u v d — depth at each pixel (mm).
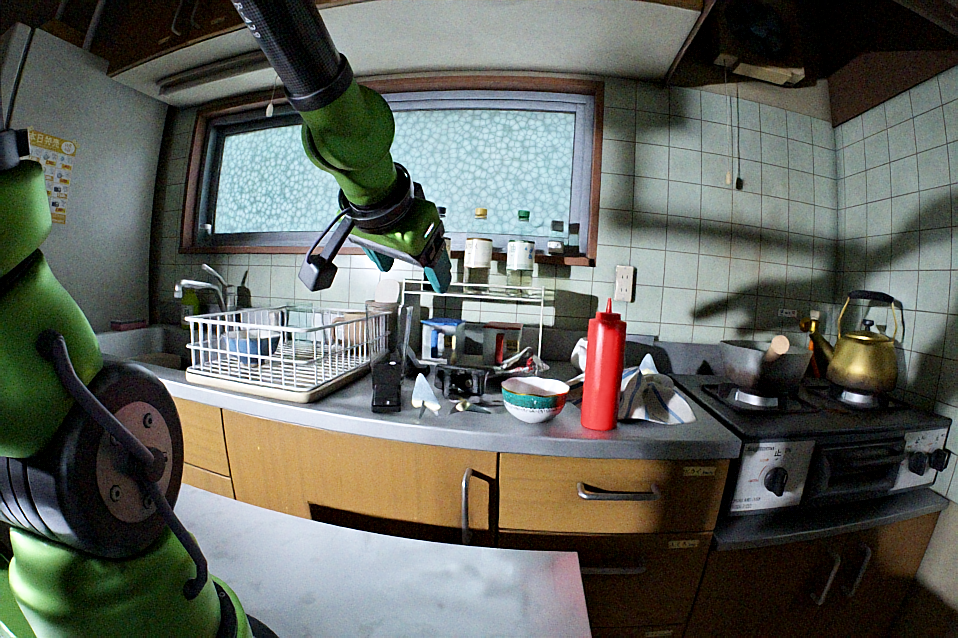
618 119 1009
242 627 145
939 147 598
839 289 1016
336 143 231
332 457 536
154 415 124
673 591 549
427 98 1058
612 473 530
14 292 58
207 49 702
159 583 101
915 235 706
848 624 562
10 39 318
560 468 531
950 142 563
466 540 505
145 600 91
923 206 672
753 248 1035
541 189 1102
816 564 546
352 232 355
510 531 541
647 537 540
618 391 553
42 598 58
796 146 1004
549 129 1086
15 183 51
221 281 967
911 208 713
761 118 999
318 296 1063
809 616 558
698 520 537
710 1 606
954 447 548
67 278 686
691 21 690
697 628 558
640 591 550
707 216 1029
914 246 711
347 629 251
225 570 272
